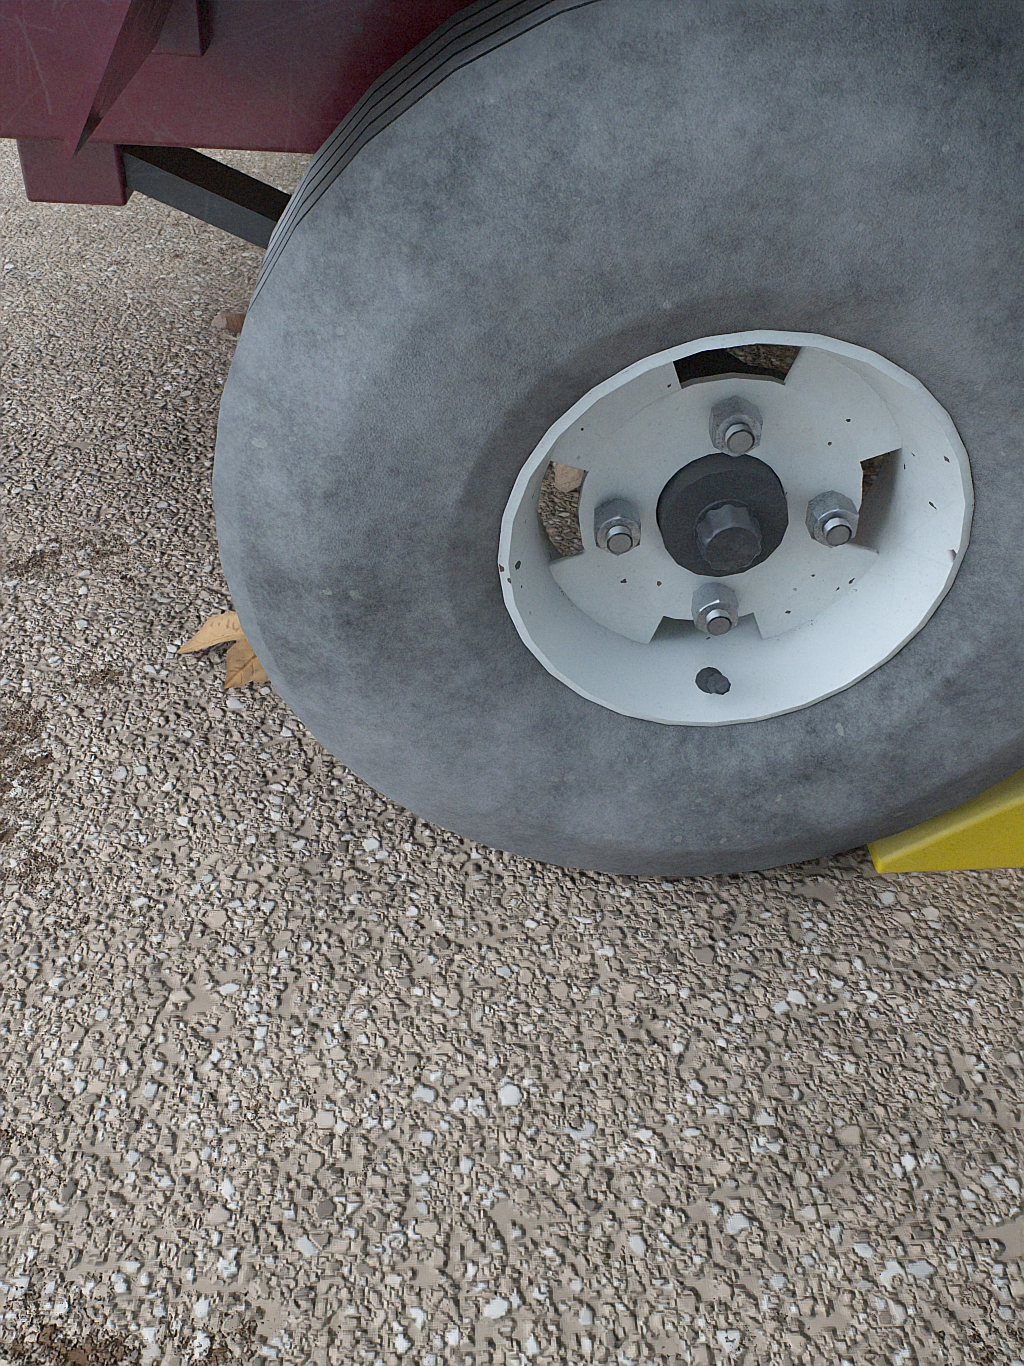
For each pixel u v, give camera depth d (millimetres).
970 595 571
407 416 488
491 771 619
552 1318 528
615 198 434
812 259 454
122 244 1483
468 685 584
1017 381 490
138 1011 651
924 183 435
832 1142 587
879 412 555
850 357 494
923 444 544
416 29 541
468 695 588
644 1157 583
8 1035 641
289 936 687
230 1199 571
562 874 717
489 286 454
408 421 490
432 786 629
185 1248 554
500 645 580
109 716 830
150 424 1140
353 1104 607
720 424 533
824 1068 617
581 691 606
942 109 424
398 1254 550
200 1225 562
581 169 430
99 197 614
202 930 691
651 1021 640
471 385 481
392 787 641
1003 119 428
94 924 696
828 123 422
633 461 566
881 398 547
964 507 543
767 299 467
